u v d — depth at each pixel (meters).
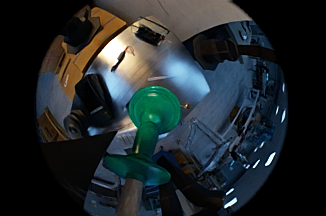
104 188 1.628
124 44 0.207
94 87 0.189
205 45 0.239
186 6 0.118
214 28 0.246
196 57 0.291
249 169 1.689
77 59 0.325
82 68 0.388
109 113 0.253
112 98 0.274
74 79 0.432
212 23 0.138
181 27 0.279
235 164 3.176
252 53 0.079
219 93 1.545
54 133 0.455
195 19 0.174
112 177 1.793
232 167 3.213
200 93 0.383
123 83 0.267
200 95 0.388
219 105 1.705
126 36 0.194
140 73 0.271
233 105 2.022
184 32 0.305
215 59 0.248
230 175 2.857
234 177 2.453
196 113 1.532
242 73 1.653
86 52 0.343
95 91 0.194
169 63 0.285
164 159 0.067
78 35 0.071
